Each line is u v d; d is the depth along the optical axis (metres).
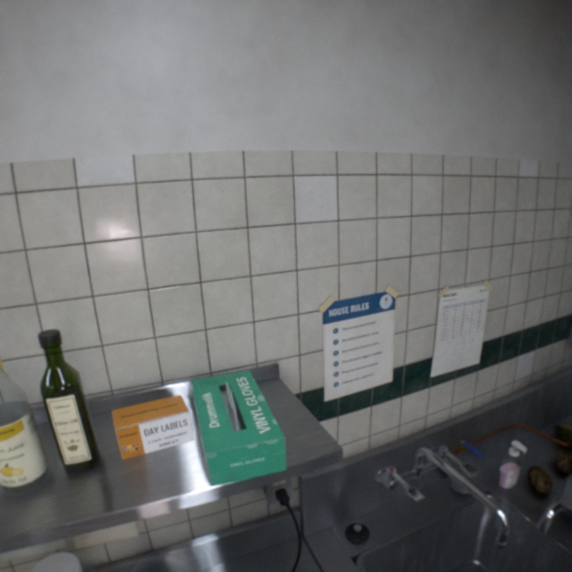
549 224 1.199
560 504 0.958
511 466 1.167
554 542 0.941
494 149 1.028
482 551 1.185
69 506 0.511
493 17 0.930
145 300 0.761
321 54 0.780
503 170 1.059
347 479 1.049
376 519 1.094
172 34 0.663
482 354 1.201
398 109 0.880
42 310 0.688
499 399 1.295
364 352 1.001
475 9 0.902
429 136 0.931
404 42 0.846
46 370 0.548
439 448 1.121
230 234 0.798
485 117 0.990
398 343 1.041
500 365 1.257
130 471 0.590
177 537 0.918
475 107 0.969
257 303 0.855
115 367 0.766
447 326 1.102
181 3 0.655
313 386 0.965
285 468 0.591
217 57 0.704
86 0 0.595
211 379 0.769
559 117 1.113
